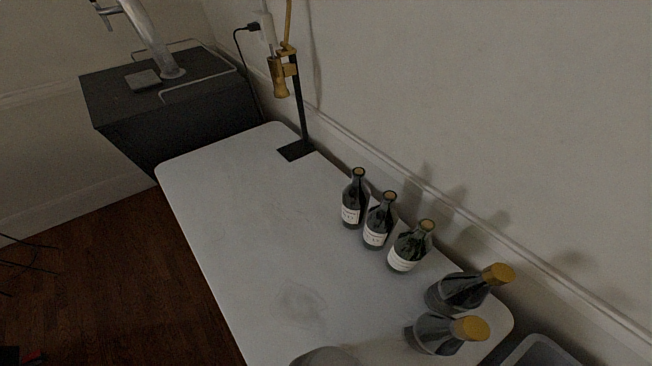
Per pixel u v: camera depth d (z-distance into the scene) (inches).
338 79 29.09
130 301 54.09
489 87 16.49
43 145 54.21
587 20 11.48
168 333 49.68
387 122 26.58
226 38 51.37
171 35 52.58
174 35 52.86
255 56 44.72
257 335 24.44
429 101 20.85
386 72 22.74
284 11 29.87
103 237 65.03
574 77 12.93
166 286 55.86
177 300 53.76
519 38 13.80
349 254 29.48
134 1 36.16
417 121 23.16
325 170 38.68
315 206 34.28
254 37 40.55
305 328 24.64
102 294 55.36
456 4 15.26
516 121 16.37
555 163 15.96
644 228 14.23
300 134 49.21
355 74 26.24
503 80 15.60
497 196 20.89
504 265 16.14
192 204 35.52
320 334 24.24
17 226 62.93
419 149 25.07
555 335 24.87
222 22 48.00
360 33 22.54
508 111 16.41
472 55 16.19
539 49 13.40
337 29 24.56
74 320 52.10
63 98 50.41
